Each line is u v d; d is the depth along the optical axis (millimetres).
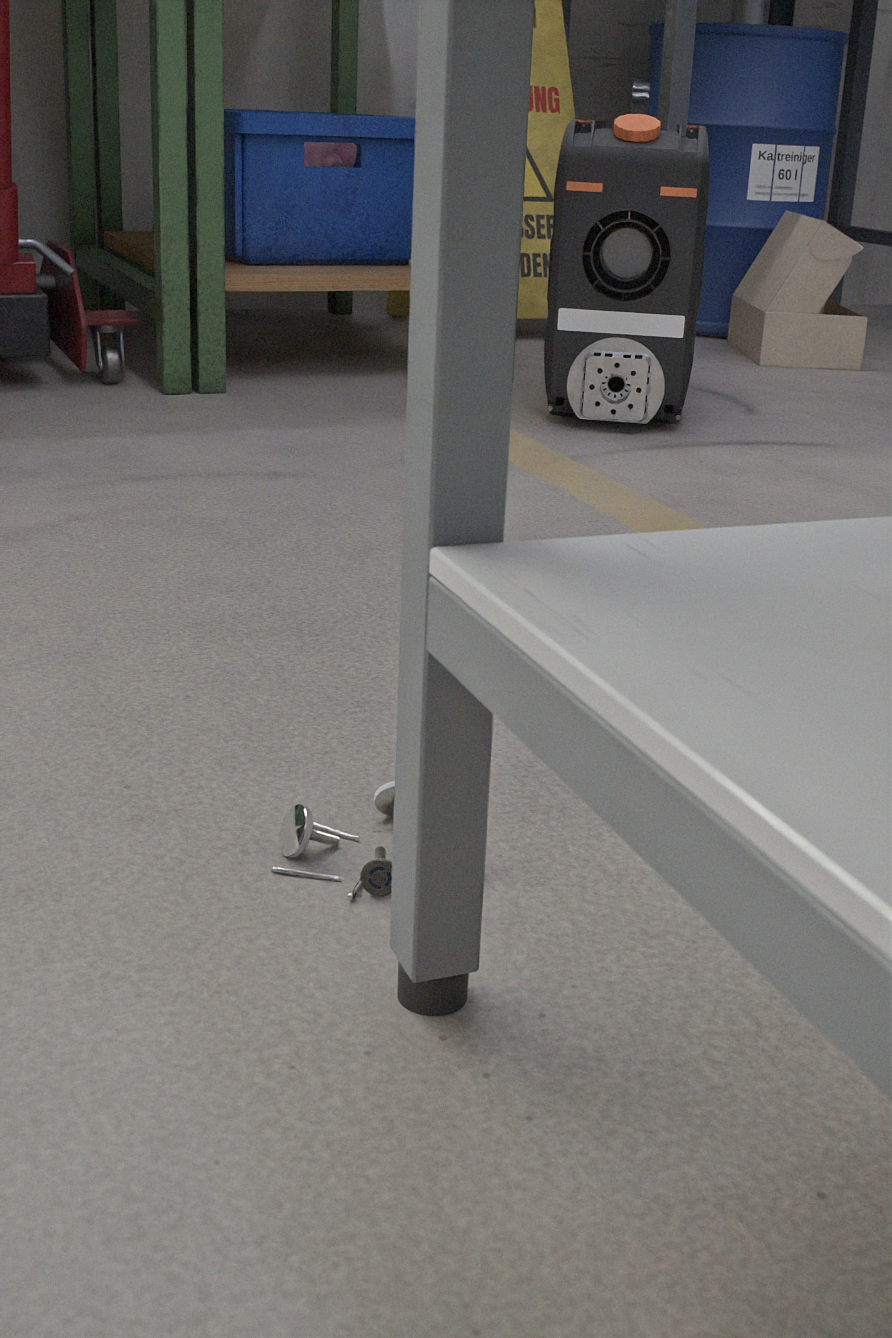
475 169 546
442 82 534
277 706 1022
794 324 2501
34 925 741
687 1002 702
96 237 2764
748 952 393
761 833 382
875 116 3314
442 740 630
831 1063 660
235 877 796
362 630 1175
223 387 2078
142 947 726
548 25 2617
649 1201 571
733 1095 636
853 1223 563
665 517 1543
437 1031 672
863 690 465
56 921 745
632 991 709
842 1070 656
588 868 823
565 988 709
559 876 813
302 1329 503
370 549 1388
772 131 2674
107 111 2595
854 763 411
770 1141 608
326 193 2192
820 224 2448
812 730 432
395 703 1036
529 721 517
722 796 399
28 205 2697
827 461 1836
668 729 428
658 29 2726
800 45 2631
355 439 1834
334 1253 538
